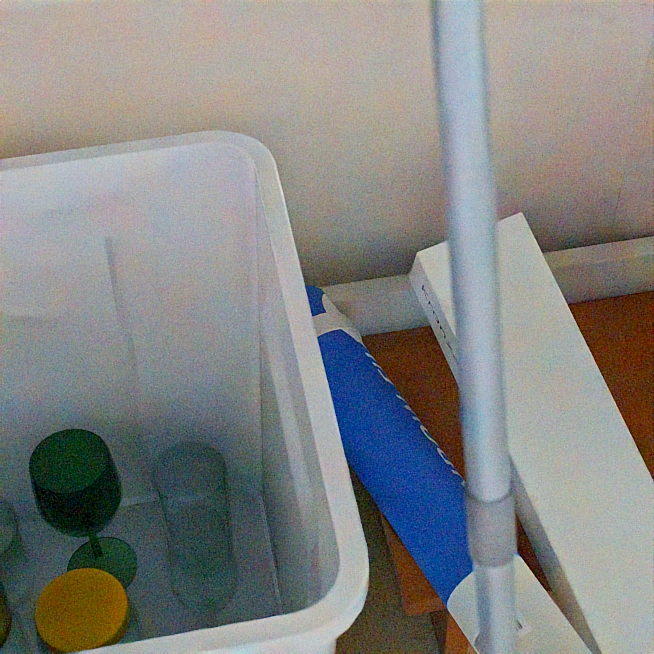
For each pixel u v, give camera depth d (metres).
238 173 0.951
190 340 1.082
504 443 0.535
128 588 1.167
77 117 0.998
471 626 0.937
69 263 0.990
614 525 0.964
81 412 1.115
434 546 0.968
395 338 1.175
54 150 1.018
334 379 1.067
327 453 0.754
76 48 0.950
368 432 1.032
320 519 0.781
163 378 1.110
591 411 0.988
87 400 1.105
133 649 0.675
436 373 1.147
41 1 0.486
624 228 1.215
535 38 1.022
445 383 1.140
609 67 1.059
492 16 0.998
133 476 1.199
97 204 0.959
